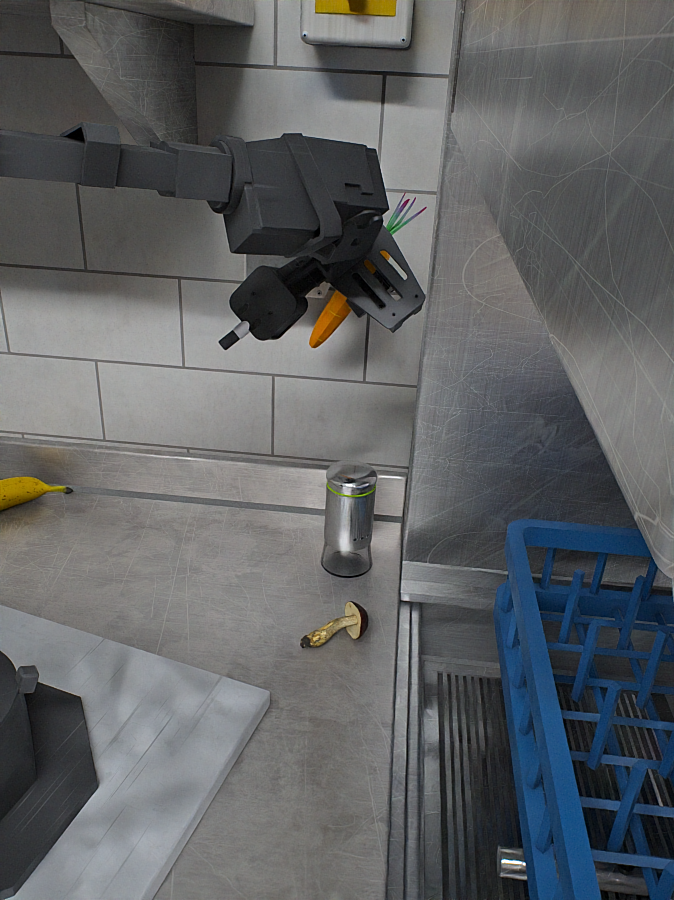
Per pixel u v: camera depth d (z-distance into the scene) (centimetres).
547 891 47.9
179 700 61.5
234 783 56.8
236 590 77.4
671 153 7.9
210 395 87.7
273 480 90.2
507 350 72.3
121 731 58.4
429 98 71.2
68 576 78.2
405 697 67.3
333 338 83.0
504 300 70.1
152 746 57.3
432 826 68.3
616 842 51.2
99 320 84.9
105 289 83.2
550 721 50.6
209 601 75.7
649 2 9.2
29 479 89.6
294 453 90.1
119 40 53.7
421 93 71.1
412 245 77.6
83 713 58.7
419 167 74.1
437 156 73.5
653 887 49.7
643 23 9.3
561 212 13.4
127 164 41.0
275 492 90.9
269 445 89.9
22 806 51.3
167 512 90.1
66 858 49.1
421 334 81.8
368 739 61.0
